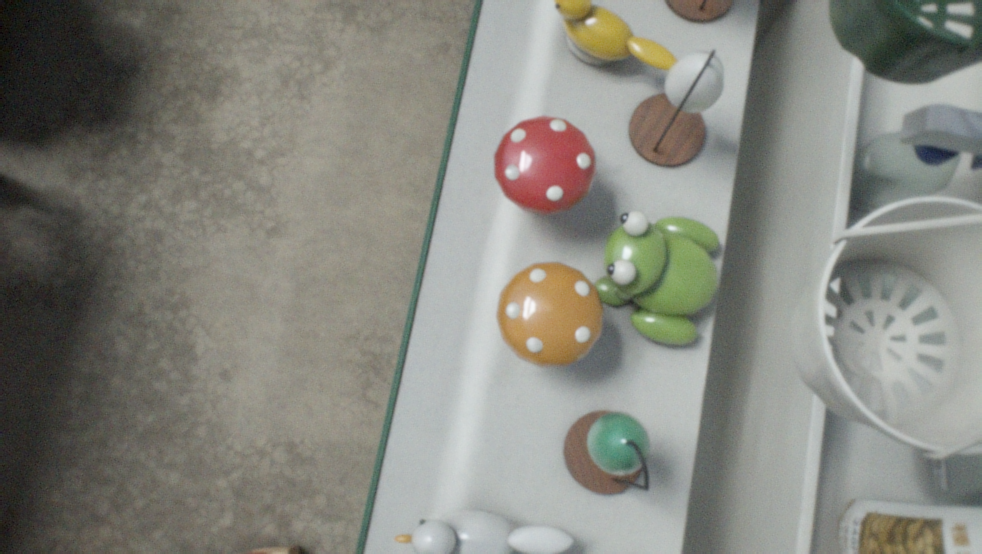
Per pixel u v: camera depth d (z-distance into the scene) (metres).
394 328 2.153
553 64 0.926
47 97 2.281
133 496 2.067
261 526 2.053
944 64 0.573
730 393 1.038
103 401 2.114
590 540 0.823
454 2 2.342
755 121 1.172
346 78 2.294
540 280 0.772
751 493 0.891
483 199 0.894
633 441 0.671
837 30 0.631
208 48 2.312
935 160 0.745
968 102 0.917
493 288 0.874
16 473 2.078
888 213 0.516
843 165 0.818
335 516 2.058
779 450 0.834
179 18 2.330
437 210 0.892
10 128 2.263
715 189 0.897
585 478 0.827
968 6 0.941
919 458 0.839
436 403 0.850
